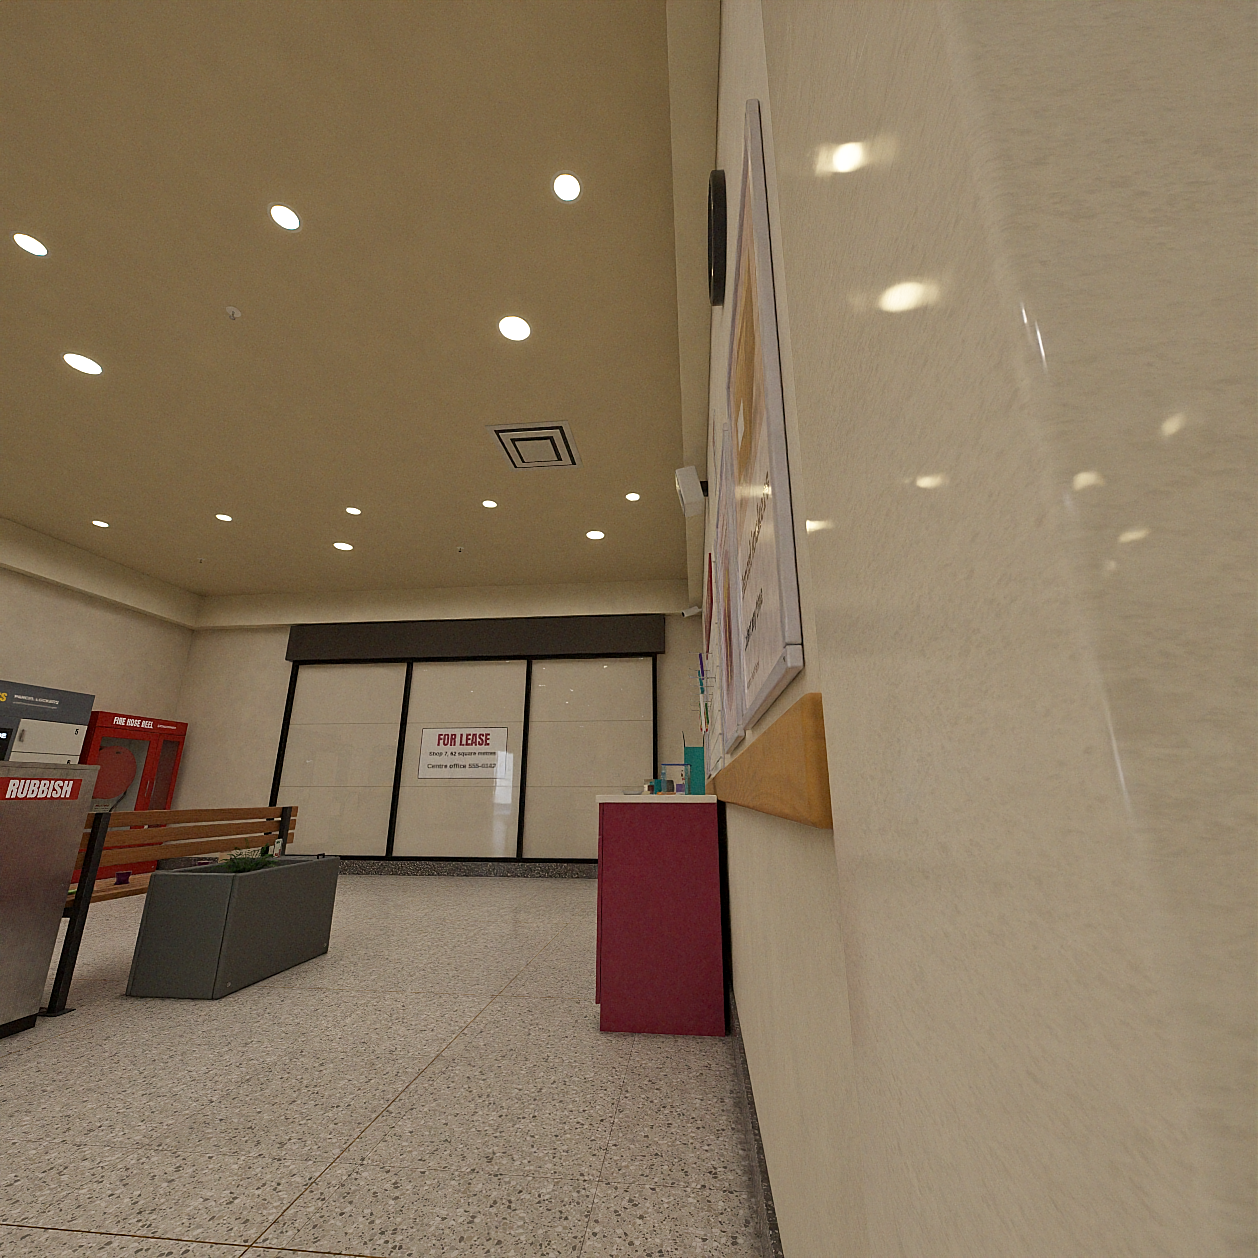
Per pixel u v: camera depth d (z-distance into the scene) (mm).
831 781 422
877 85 286
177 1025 2253
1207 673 140
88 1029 2214
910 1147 279
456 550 6127
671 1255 1136
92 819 2564
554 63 2037
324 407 3858
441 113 2187
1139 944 131
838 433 377
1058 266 176
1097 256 175
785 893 825
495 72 2063
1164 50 195
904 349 260
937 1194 248
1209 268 170
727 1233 1193
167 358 3425
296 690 7151
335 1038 2137
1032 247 179
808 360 462
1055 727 158
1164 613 145
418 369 3510
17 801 2197
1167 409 160
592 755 6551
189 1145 1487
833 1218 567
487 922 4058
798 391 506
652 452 4360
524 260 2790
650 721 6587
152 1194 1306
